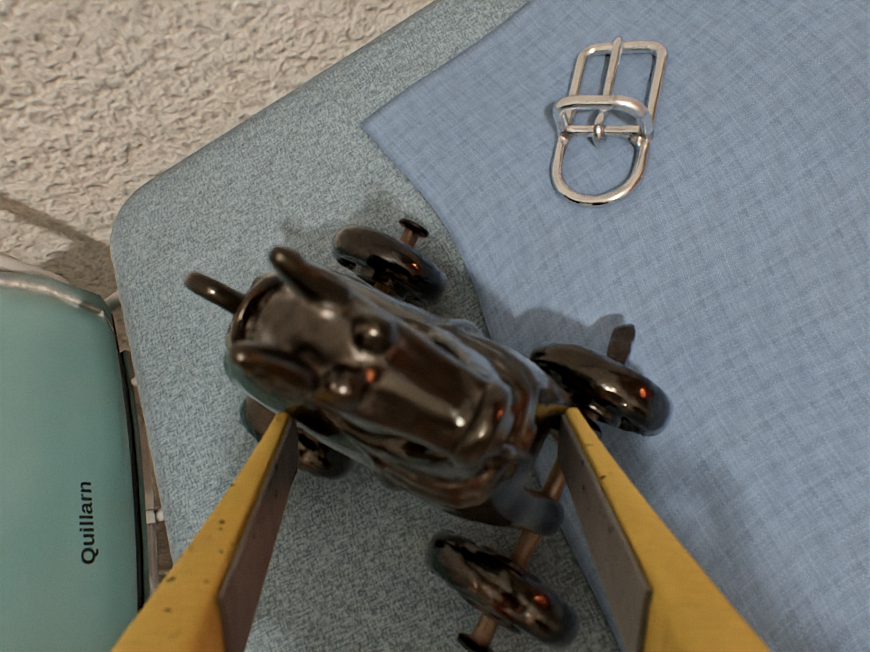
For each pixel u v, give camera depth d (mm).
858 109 231
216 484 272
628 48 265
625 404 186
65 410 282
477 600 180
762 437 209
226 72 334
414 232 250
